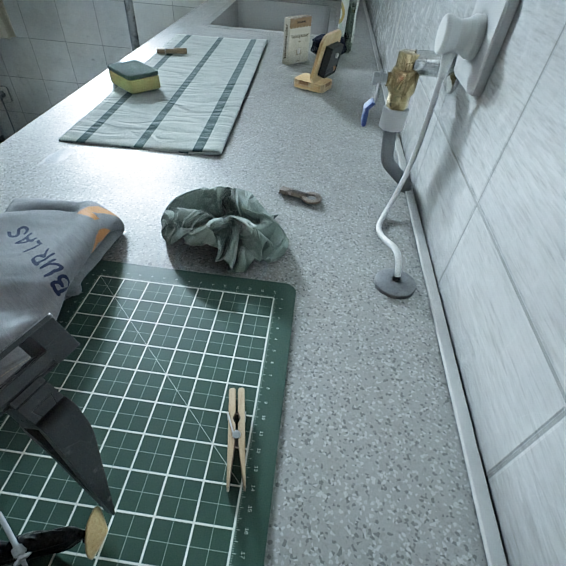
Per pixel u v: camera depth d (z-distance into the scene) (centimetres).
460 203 38.5
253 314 37.0
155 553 23.2
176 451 27.5
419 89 59.6
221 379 31.8
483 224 33.1
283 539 24.3
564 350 21.6
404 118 47.8
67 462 21.3
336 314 38.0
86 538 21.4
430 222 46.7
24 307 31.8
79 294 37.6
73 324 35.0
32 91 225.3
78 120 66.2
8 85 224.6
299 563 23.5
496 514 25.9
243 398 29.4
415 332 36.9
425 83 56.6
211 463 27.0
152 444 27.7
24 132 61.9
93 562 22.7
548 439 21.9
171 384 31.2
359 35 121.8
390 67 86.8
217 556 23.2
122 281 39.1
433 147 49.2
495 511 26.1
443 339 36.0
